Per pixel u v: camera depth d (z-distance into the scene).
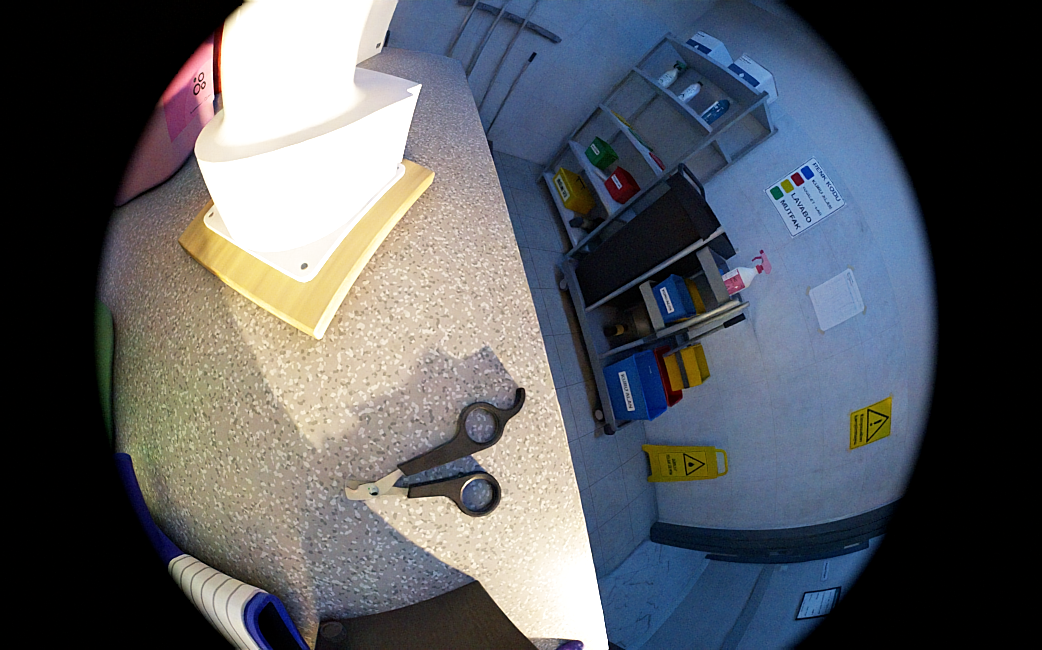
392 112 0.097
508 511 0.137
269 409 0.090
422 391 0.141
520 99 1.367
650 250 0.993
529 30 0.810
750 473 0.836
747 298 0.927
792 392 0.697
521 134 1.702
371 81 0.091
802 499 0.490
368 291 0.143
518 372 0.178
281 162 0.059
